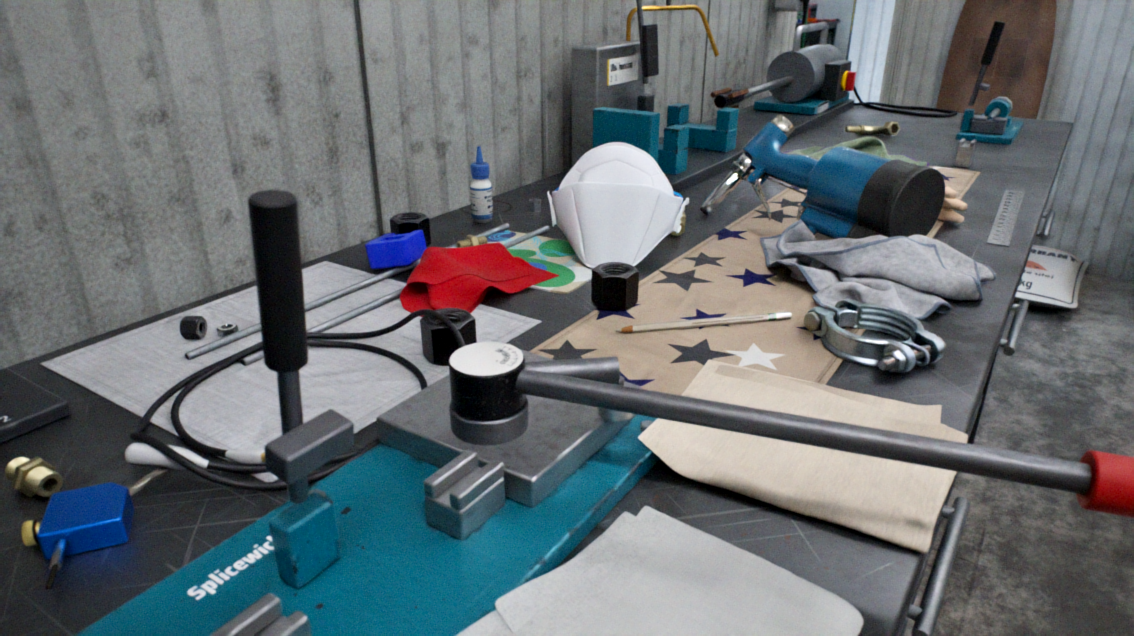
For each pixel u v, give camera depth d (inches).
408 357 26.11
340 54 34.92
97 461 20.61
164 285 30.44
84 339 28.33
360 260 35.07
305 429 14.21
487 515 17.38
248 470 19.87
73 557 17.22
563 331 28.03
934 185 33.28
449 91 41.39
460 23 40.90
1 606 15.88
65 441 21.49
